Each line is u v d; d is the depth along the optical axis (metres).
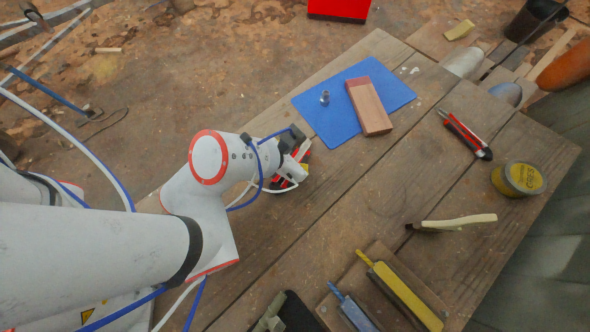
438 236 0.472
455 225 0.363
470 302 0.422
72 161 1.542
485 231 0.473
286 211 0.503
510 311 0.411
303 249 0.468
